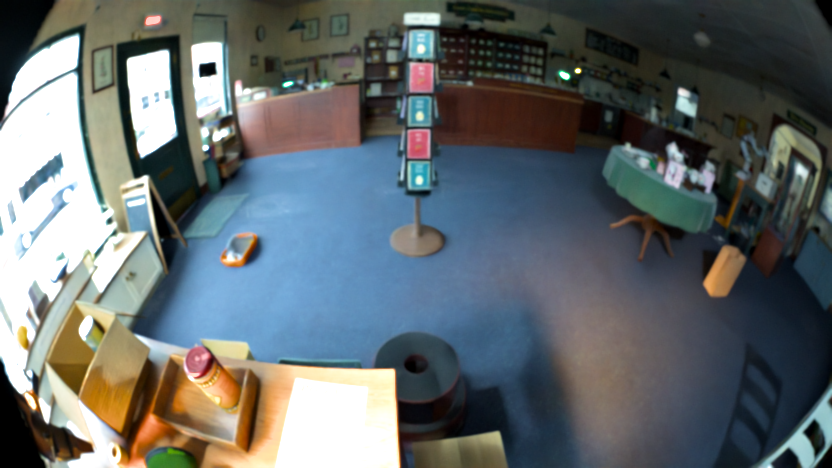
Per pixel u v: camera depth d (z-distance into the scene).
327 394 0.458
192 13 1.689
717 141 4.136
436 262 2.053
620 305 1.712
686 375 1.165
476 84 3.723
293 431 0.384
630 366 1.308
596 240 2.350
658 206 1.659
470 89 3.776
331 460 0.353
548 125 4.156
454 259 2.086
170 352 0.443
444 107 3.908
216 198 2.799
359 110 3.830
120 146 1.290
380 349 0.974
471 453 0.614
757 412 0.703
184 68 1.979
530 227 2.468
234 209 2.578
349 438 0.393
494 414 1.166
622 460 0.860
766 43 0.862
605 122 5.836
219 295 1.630
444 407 0.921
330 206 2.648
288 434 0.377
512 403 1.210
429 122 1.654
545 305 1.737
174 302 1.492
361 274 1.921
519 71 5.491
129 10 0.703
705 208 1.474
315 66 5.085
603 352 1.415
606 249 2.244
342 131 3.973
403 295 1.786
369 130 4.909
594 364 1.355
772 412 0.613
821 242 1.216
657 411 1.030
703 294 1.733
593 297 1.785
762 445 0.477
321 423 0.408
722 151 4.039
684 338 1.402
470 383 1.309
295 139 3.914
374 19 4.731
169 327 1.308
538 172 3.548
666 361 1.286
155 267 1.546
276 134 3.819
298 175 3.268
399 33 4.991
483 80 3.694
